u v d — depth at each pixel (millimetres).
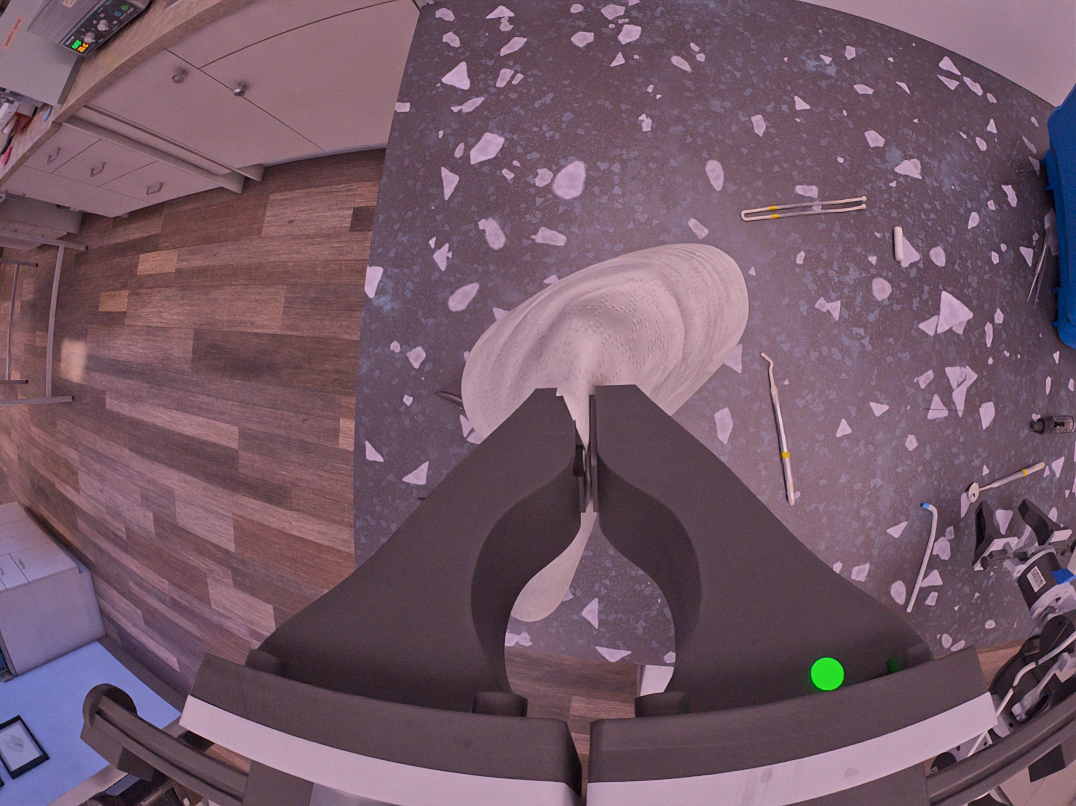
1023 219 357
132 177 1145
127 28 518
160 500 1654
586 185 466
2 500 2404
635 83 449
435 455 509
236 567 1568
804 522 440
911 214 398
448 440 505
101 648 1794
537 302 151
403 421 514
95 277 1739
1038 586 251
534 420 85
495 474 74
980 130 360
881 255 410
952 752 273
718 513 62
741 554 56
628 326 111
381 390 517
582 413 85
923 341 405
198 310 1546
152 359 1622
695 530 60
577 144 465
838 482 431
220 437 1543
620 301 117
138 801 974
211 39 588
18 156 667
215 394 1539
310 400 1448
